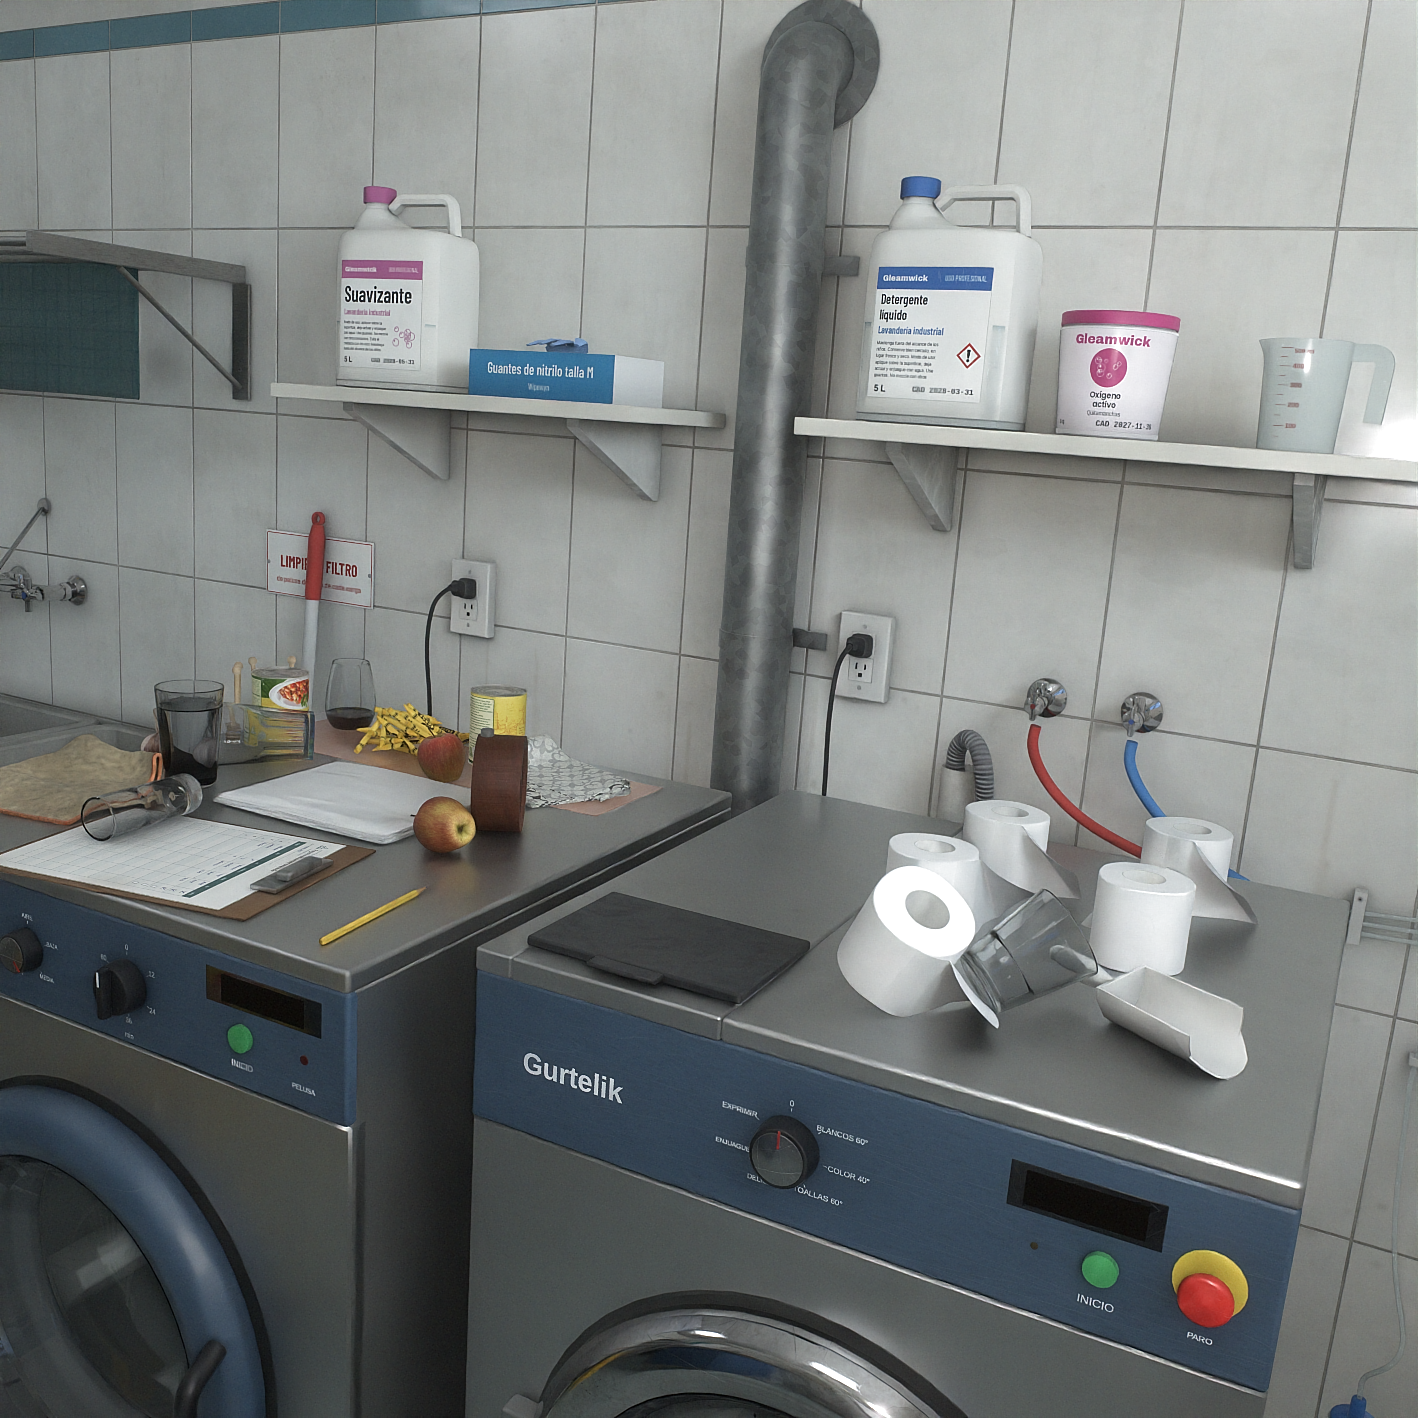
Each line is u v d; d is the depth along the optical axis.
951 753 1.737
